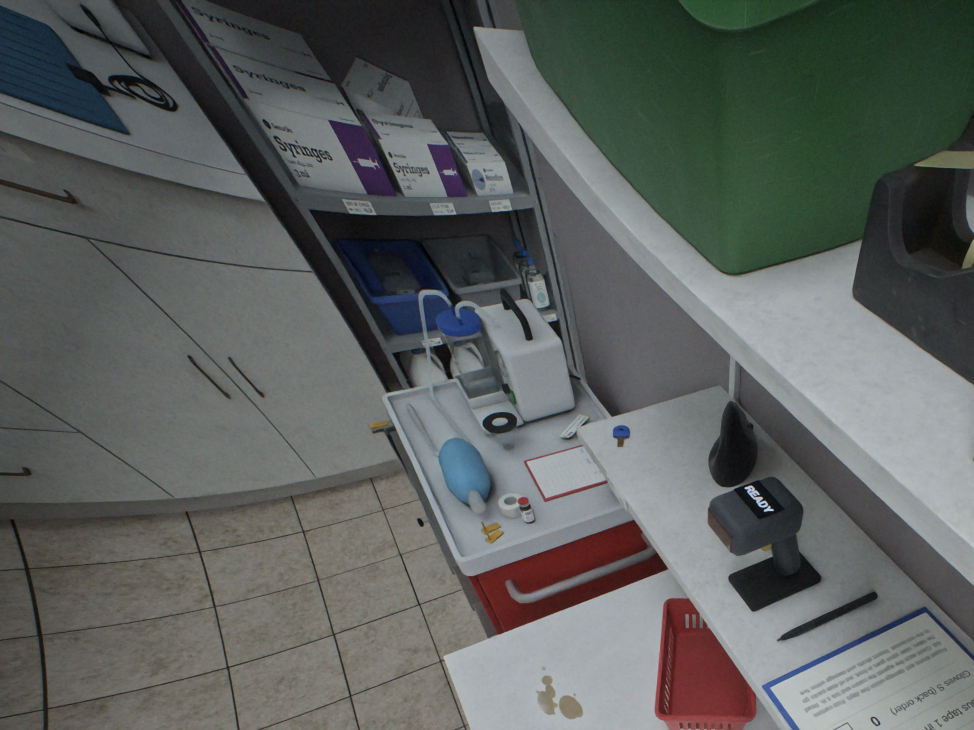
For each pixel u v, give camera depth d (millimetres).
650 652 1104
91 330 2079
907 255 353
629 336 1202
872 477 308
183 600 2259
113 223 1972
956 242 367
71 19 2071
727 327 374
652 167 430
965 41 389
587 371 1562
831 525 748
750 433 781
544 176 1270
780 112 349
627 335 1209
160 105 2007
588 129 506
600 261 1179
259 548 2420
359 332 2681
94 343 2096
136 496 2367
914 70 380
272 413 2301
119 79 2021
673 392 1121
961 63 395
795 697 597
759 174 364
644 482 787
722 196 367
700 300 391
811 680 610
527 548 1160
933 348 350
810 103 355
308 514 2539
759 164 360
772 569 687
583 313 1398
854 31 349
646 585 1200
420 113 2324
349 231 2487
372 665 2117
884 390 334
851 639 646
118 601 2246
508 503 1210
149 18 2215
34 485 2297
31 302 2037
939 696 602
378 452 2548
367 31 2303
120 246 1994
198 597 2269
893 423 317
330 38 2287
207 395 2217
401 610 2263
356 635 2191
